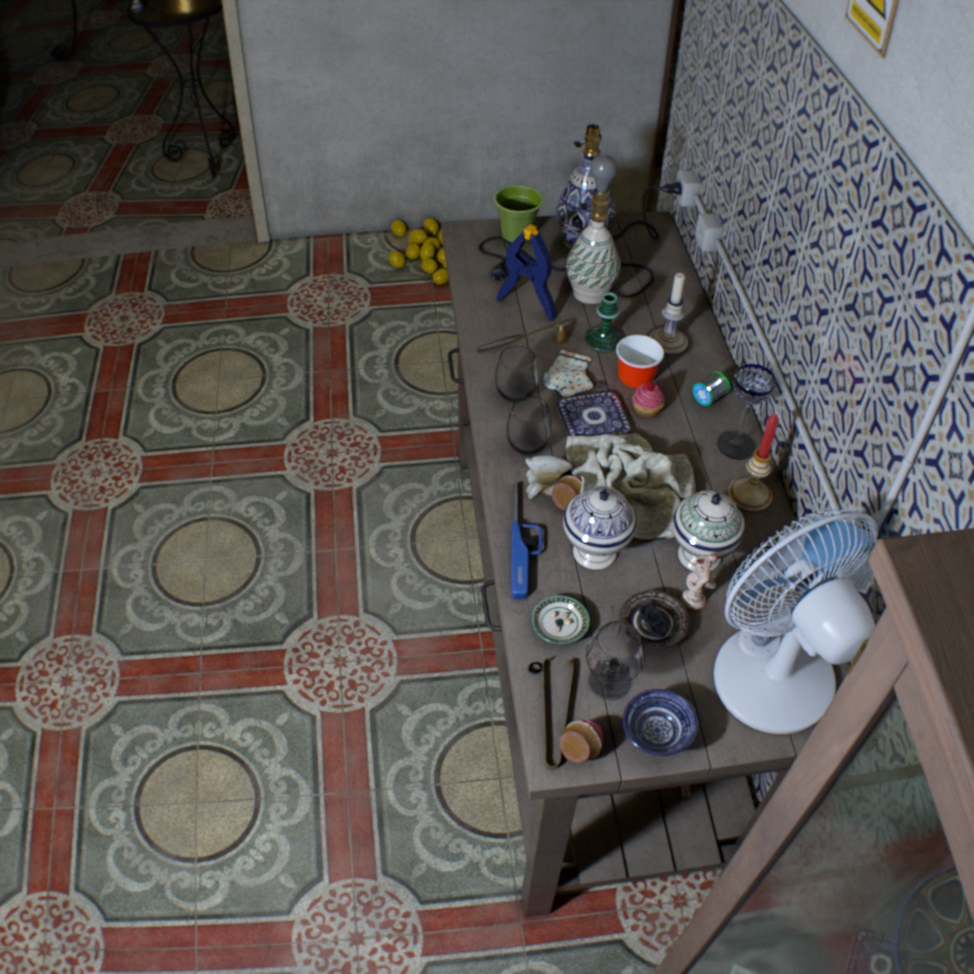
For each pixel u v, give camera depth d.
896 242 1.427
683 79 2.335
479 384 2.138
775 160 1.846
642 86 3.538
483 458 2.004
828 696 1.649
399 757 2.492
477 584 2.837
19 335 3.498
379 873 2.294
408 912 2.234
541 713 1.646
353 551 2.903
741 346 2.152
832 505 1.717
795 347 1.858
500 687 2.628
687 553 1.842
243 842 2.332
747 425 2.075
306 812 2.389
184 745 2.493
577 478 1.892
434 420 3.242
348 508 3.005
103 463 3.103
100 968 2.103
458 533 2.952
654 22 3.342
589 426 2.049
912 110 1.335
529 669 1.691
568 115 3.602
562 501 1.897
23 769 2.423
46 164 4.259
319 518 2.978
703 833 2.166
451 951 2.175
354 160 3.641
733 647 1.709
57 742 2.479
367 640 2.713
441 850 2.336
